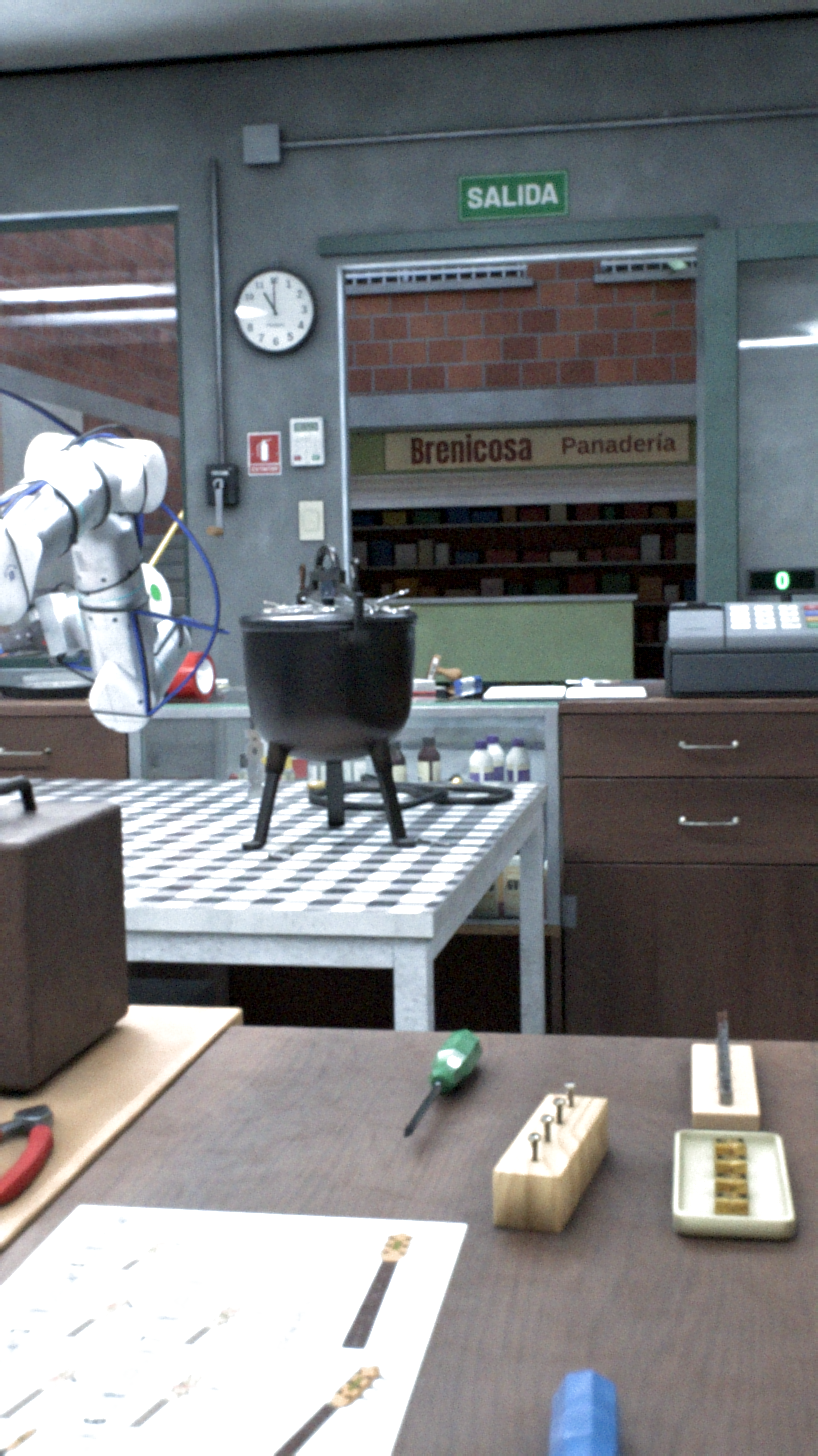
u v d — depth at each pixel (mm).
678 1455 622
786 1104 1029
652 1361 697
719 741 2992
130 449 2264
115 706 2523
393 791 2260
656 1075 1093
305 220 4821
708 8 4434
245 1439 639
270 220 4838
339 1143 973
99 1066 1138
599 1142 929
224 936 1868
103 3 4308
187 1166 940
